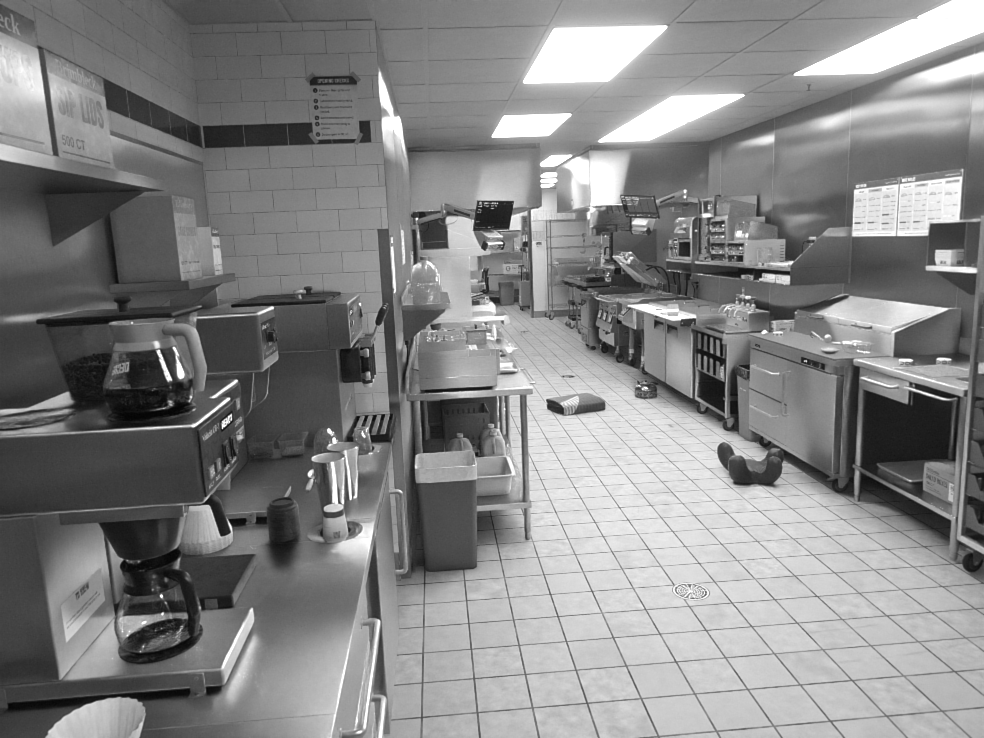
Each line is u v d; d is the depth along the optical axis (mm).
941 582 3400
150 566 1439
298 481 2499
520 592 3479
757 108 6055
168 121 2836
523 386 3929
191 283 2276
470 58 3971
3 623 1278
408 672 2871
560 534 4135
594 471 5210
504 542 4059
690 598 3359
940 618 3095
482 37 3568
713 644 2973
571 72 4381
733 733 2444
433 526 3678
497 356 3883
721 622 3137
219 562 1808
